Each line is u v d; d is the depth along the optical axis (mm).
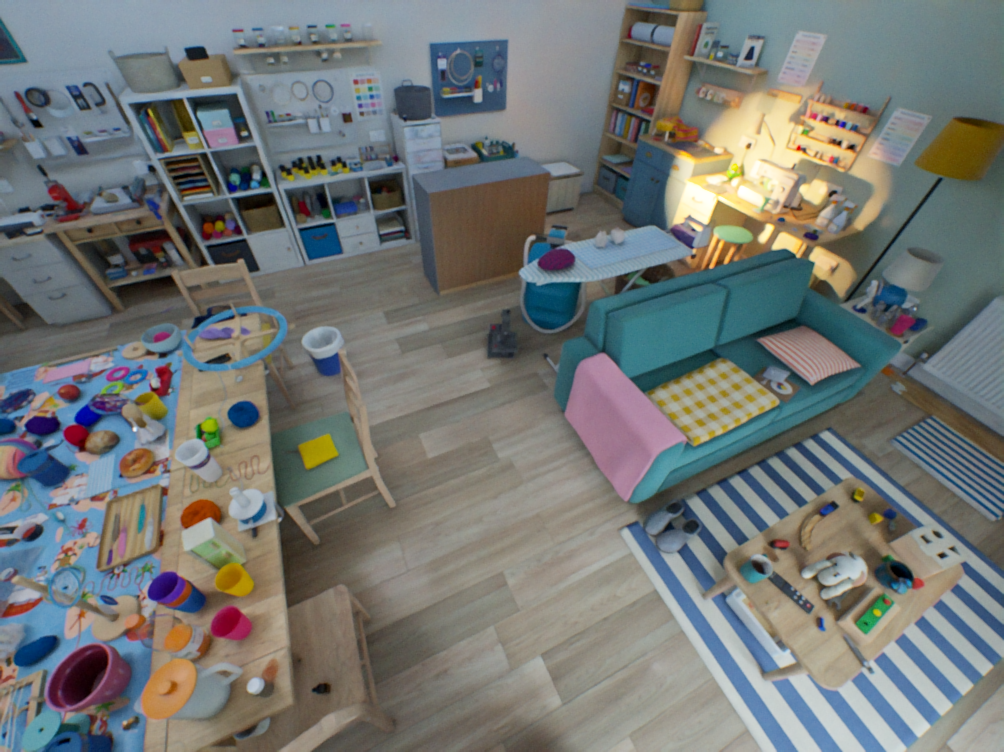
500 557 2010
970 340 2507
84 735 898
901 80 2515
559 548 2044
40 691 1015
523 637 1772
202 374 1830
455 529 2106
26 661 1043
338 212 3690
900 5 2412
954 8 2218
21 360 2932
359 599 1869
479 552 2026
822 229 2939
